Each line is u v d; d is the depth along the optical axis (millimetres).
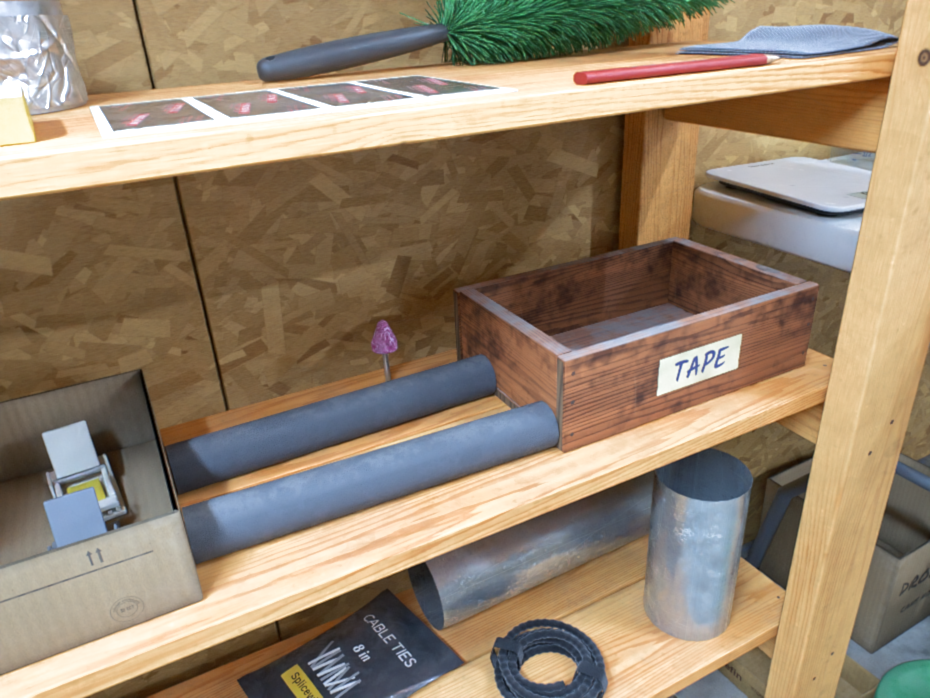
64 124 399
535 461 602
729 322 646
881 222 596
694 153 869
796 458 1338
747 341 669
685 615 804
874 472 718
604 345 591
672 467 828
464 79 520
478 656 817
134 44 599
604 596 889
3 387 650
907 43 543
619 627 841
